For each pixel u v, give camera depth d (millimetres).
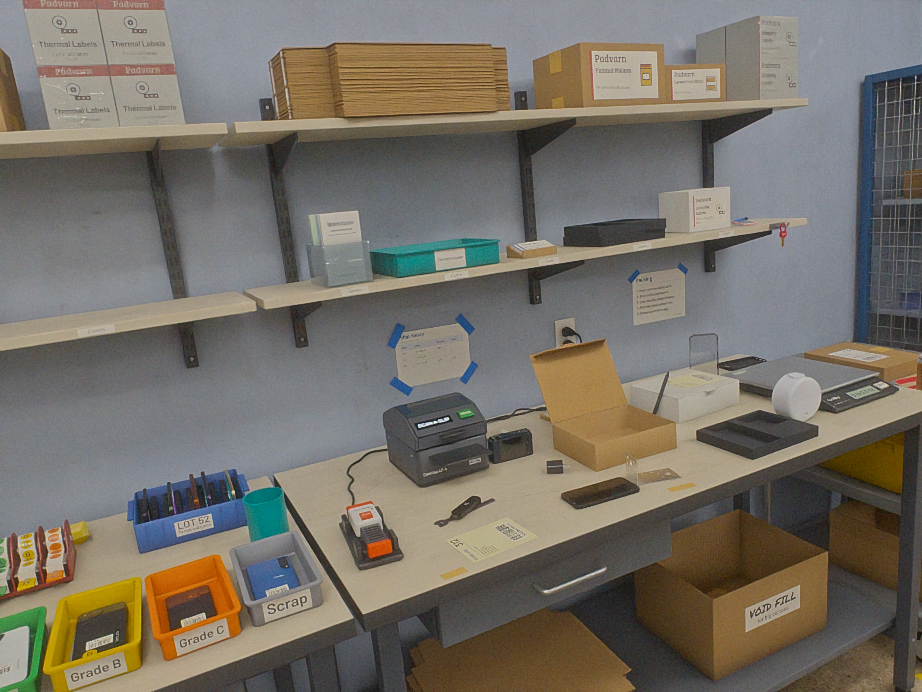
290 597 1086
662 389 1790
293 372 1699
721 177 2238
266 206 1610
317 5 1593
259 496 1366
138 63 1236
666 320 2225
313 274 1685
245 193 1585
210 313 1327
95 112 1222
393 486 1550
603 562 1332
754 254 2360
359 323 1757
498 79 1550
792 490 2648
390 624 1162
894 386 1835
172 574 1185
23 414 1453
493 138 1848
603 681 1598
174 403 1585
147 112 1255
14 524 1476
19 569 1242
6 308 1410
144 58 1239
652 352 2219
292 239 1626
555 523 1309
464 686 1626
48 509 1501
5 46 1344
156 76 1251
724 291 2322
